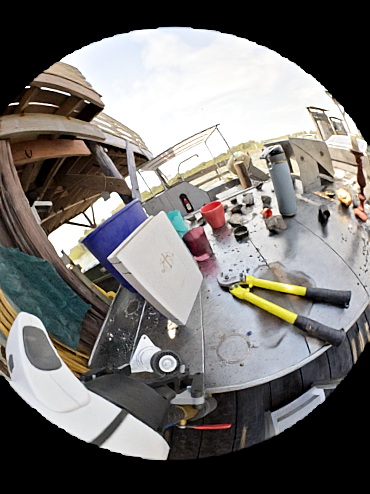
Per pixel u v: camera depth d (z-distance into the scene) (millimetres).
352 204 153
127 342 309
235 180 3204
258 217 482
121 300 508
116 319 420
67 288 346
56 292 324
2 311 91
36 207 461
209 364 182
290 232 321
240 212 594
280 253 295
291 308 177
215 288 338
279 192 345
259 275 290
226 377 143
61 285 334
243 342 187
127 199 1949
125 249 208
